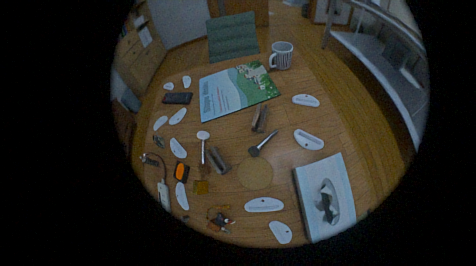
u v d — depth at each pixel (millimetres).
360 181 186
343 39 1070
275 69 476
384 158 470
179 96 369
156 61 1156
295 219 149
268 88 403
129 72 618
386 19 417
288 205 179
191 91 410
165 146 254
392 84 635
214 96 384
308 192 165
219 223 118
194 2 1153
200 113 347
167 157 231
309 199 154
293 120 332
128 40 527
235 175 232
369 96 852
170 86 422
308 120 330
